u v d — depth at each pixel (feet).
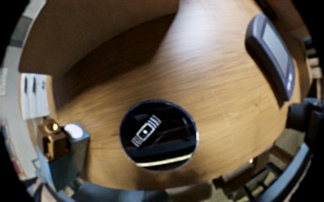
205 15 0.321
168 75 0.357
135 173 0.401
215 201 2.852
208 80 0.343
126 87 0.376
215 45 0.329
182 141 0.342
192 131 0.336
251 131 0.330
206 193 1.602
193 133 0.336
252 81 0.318
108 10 0.214
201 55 0.339
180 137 0.342
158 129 0.348
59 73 0.368
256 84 0.316
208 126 0.353
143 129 0.354
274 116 0.305
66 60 0.323
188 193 1.644
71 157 0.284
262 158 1.505
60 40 0.198
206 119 0.352
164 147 0.351
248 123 0.331
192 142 0.339
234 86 0.332
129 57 0.368
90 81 0.394
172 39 0.346
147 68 0.363
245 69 0.320
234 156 0.346
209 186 1.580
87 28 0.240
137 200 0.986
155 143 0.353
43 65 0.219
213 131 0.352
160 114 0.344
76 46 0.290
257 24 0.218
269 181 2.331
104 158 0.416
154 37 0.353
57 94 0.437
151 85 0.366
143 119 0.352
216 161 0.357
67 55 0.299
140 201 0.961
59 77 0.427
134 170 0.400
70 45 0.260
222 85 0.338
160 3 0.261
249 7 0.270
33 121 2.468
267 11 0.216
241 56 0.318
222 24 0.316
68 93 0.419
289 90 0.210
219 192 2.801
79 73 0.401
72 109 0.421
